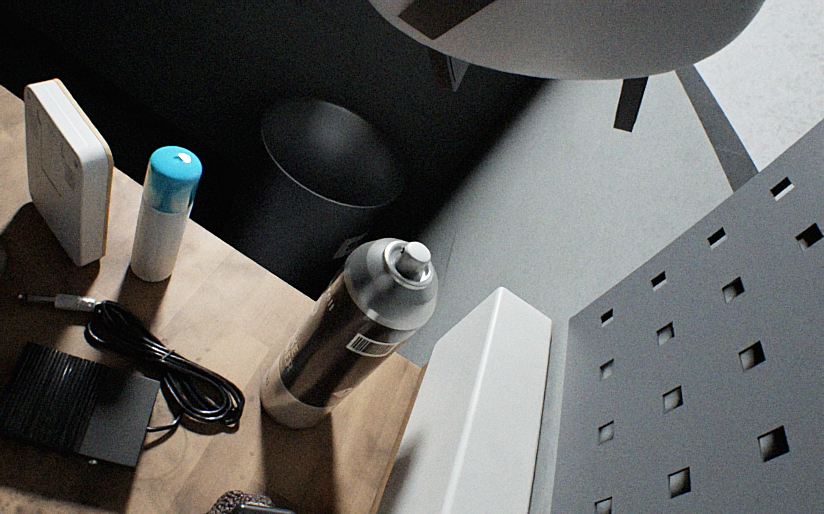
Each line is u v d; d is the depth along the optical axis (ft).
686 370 0.634
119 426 1.017
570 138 1.990
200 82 4.901
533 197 1.967
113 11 4.625
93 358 1.135
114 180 1.466
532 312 1.134
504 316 1.074
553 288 1.305
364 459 1.367
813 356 0.466
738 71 1.055
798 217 0.595
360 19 4.087
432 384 1.133
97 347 1.156
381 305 0.916
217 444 1.181
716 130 1.010
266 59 4.550
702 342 0.638
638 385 0.705
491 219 2.369
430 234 3.794
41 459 0.941
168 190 1.082
